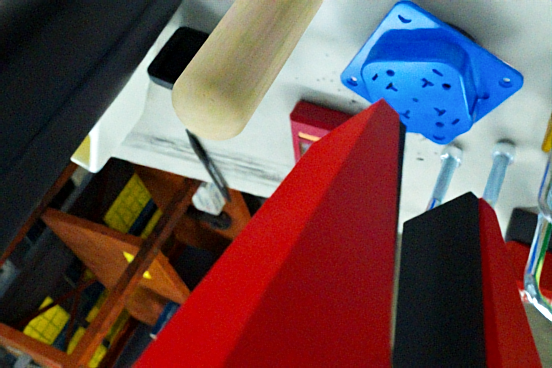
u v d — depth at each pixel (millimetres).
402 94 447
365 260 50
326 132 565
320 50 520
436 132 463
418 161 583
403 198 645
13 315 1863
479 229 72
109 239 1711
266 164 714
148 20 454
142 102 694
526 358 63
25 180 378
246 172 751
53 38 394
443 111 470
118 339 2358
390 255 54
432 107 444
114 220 2846
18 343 1547
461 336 62
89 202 2054
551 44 416
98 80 418
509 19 414
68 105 397
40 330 2555
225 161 753
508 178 545
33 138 377
